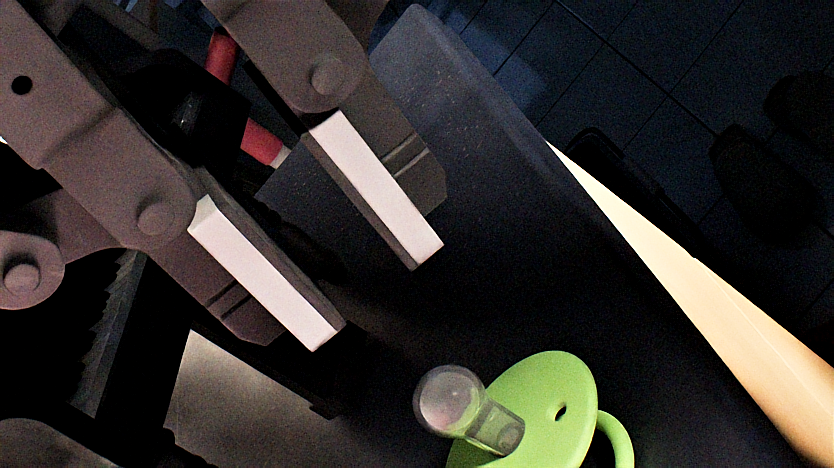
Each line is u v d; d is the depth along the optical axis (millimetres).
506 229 309
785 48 1669
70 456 253
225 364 409
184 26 1922
